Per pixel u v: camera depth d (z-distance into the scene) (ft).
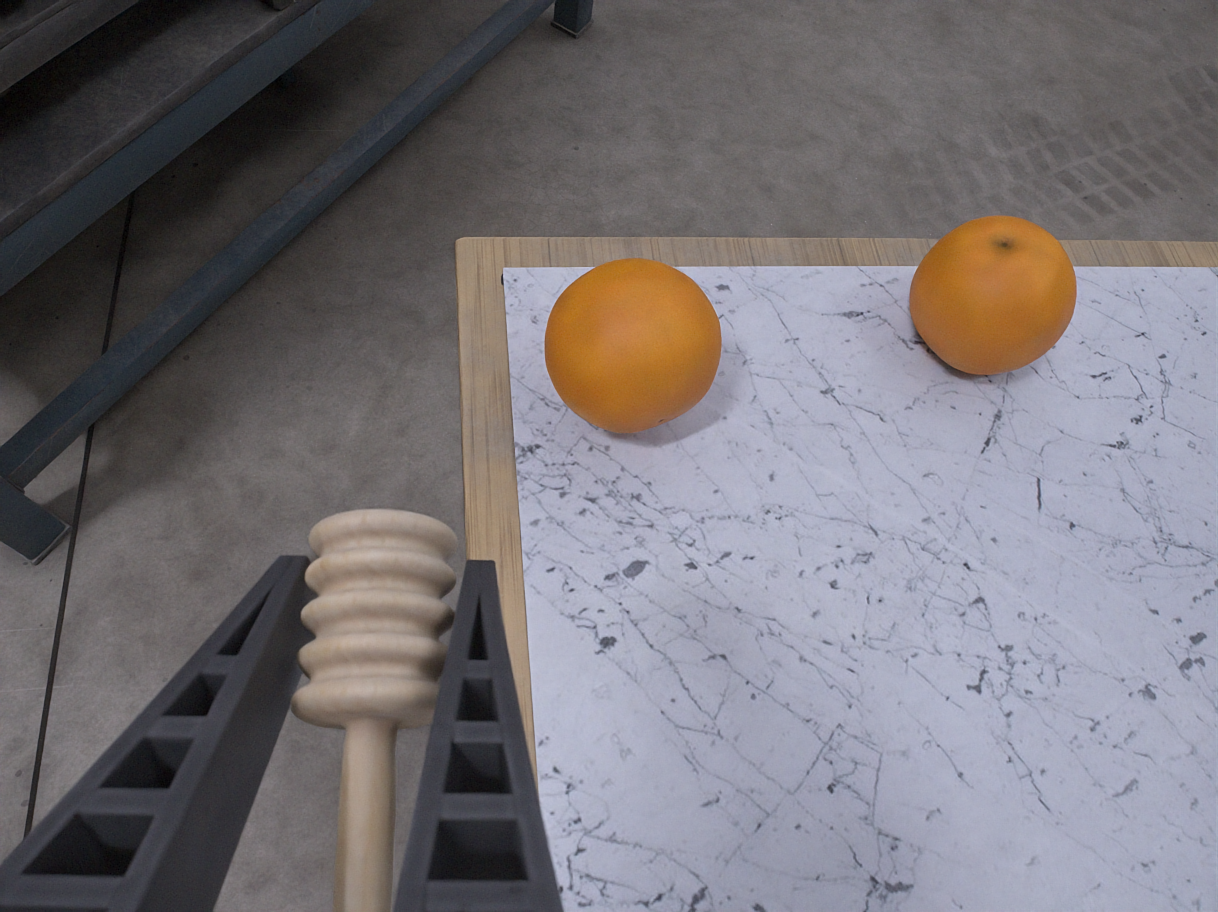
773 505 1.144
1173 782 1.055
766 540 1.120
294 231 4.010
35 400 3.905
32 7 2.308
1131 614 1.151
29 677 3.392
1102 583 1.166
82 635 3.492
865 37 5.962
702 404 1.197
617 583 1.064
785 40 5.816
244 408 4.043
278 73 3.289
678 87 5.450
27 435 3.297
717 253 1.333
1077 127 5.881
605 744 0.977
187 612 3.596
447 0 5.498
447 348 4.351
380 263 4.519
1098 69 6.218
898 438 1.221
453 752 0.288
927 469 1.205
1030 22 6.347
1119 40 6.424
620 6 5.719
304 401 4.105
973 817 1.001
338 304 4.371
